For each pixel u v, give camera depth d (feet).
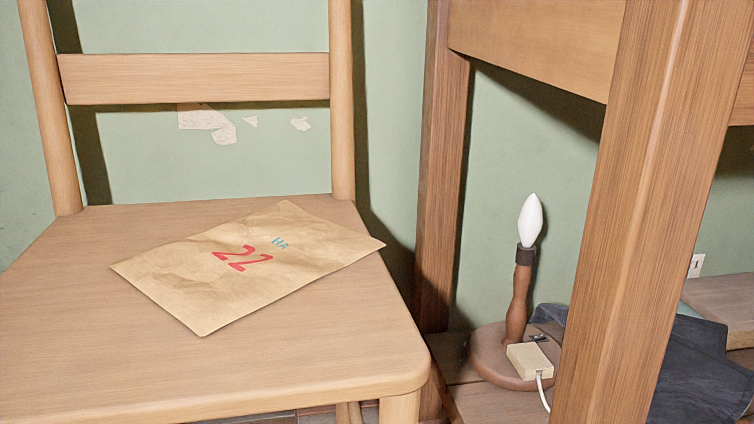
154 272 1.709
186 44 2.372
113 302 1.586
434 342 2.819
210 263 1.773
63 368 1.314
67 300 1.592
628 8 1.073
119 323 1.489
